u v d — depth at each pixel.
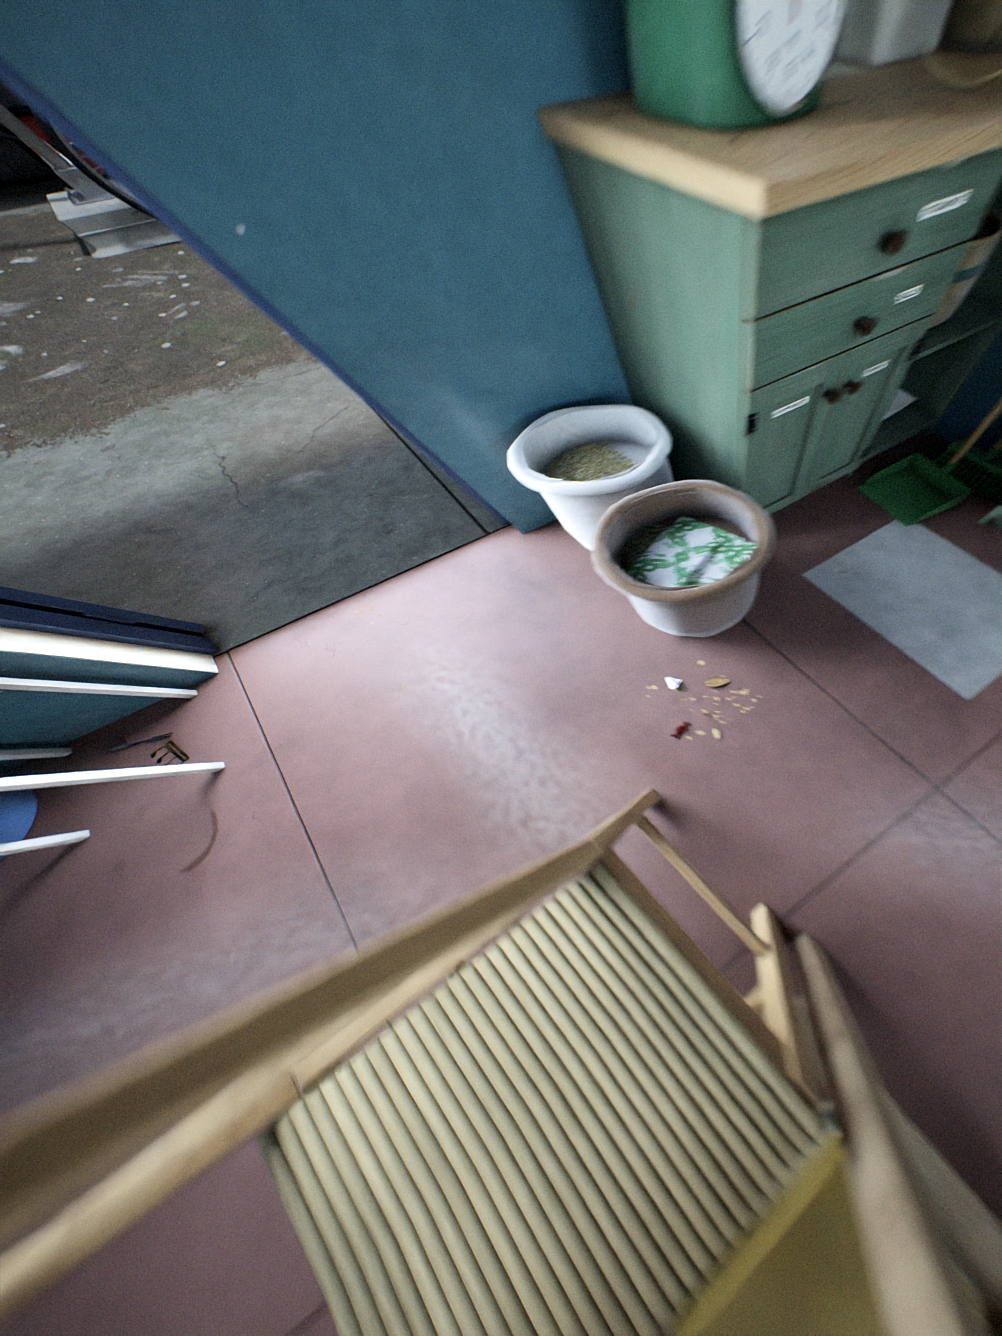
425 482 1.364
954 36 0.665
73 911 0.807
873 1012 0.721
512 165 0.585
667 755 0.935
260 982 0.752
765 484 1.022
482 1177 0.364
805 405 0.824
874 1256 0.314
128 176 0.470
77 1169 0.117
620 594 1.143
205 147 0.444
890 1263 0.305
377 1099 0.386
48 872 0.840
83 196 2.152
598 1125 0.379
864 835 0.853
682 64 0.448
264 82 0.432
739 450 0.844
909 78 0.596
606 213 0.615
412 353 0.705
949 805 0.878
